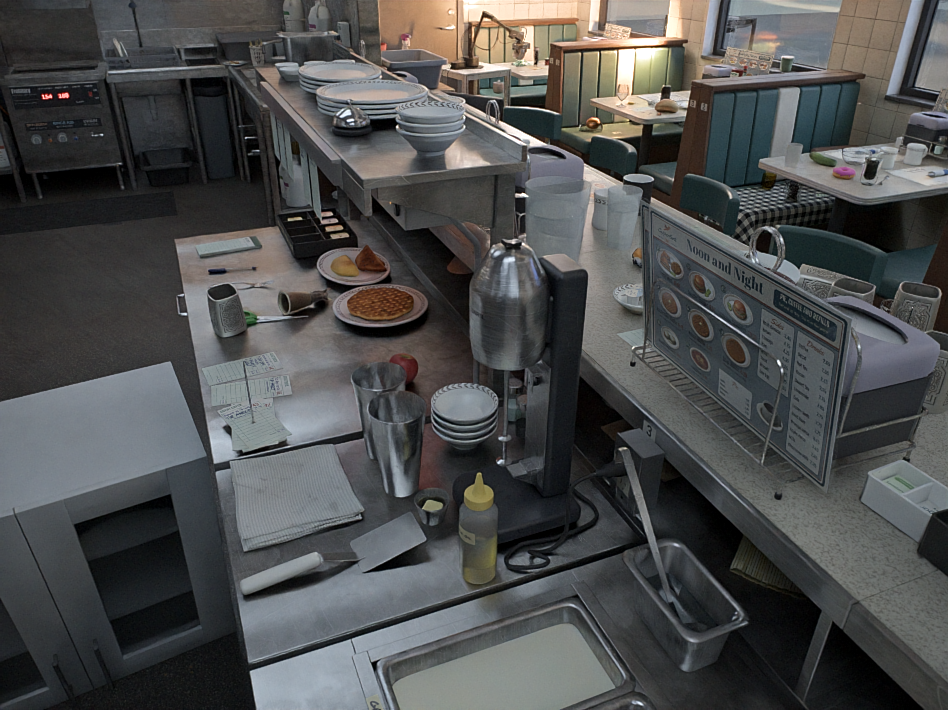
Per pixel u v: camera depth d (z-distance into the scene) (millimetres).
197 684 2007
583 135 5520
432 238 2482
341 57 2846
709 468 1088
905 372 996
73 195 5689
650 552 1099
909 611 860
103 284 4265
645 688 1004
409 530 1236
